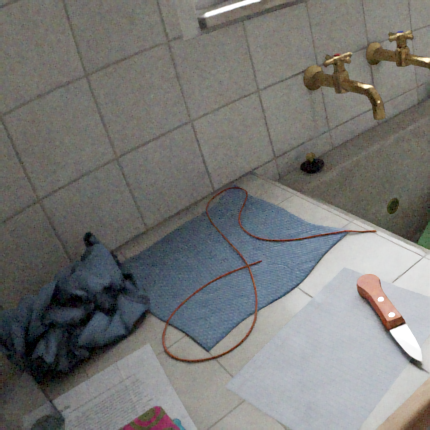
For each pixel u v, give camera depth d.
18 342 0.505
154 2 0.679
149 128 0.754
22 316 0.526
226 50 0.814
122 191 0.752
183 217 0.836
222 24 0.796
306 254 0.712
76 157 0.669
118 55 0.667
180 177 0.832
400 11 1.102
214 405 0.503
